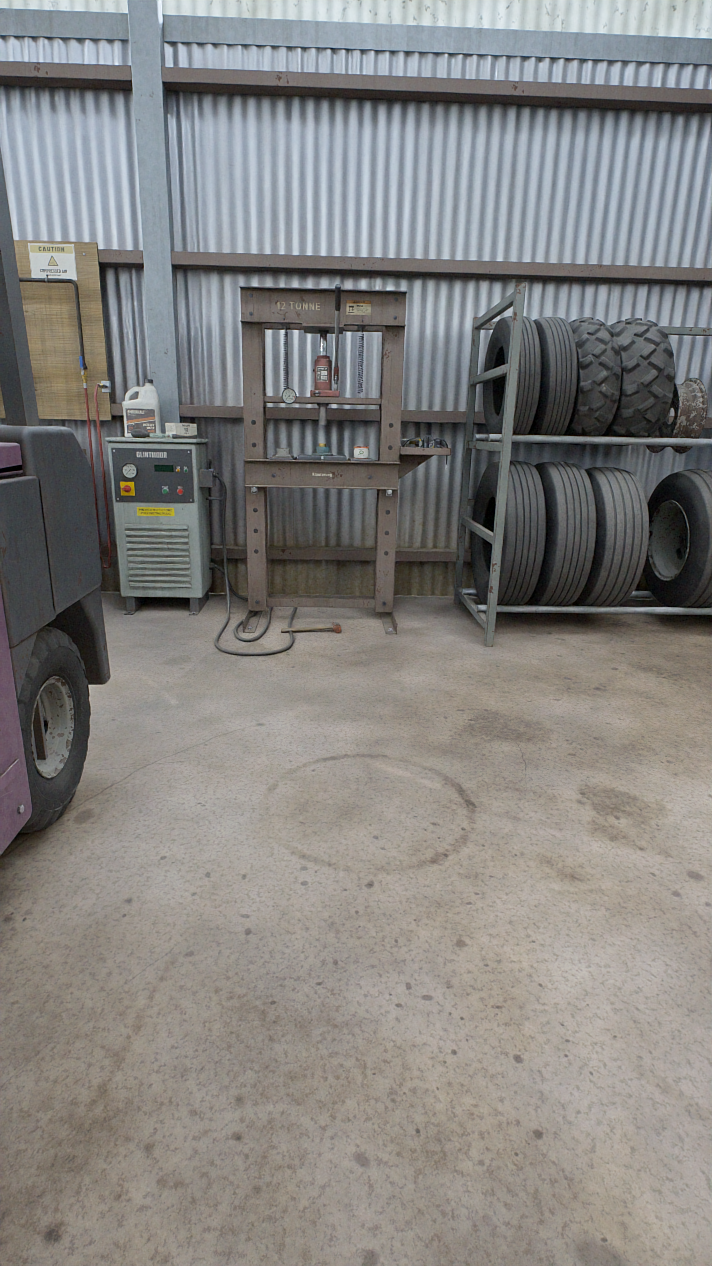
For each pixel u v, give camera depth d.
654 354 3.003
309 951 1.310
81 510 1.704
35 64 3.217
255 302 3.129
